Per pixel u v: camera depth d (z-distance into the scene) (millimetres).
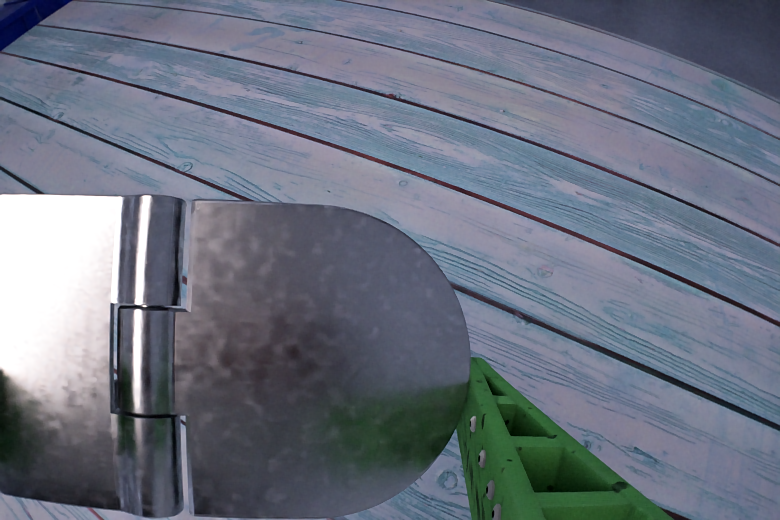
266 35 509
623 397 262
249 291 84
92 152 418
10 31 1010
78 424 76
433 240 334
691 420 249
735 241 318
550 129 393
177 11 574
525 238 330
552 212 342
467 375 90
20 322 75
